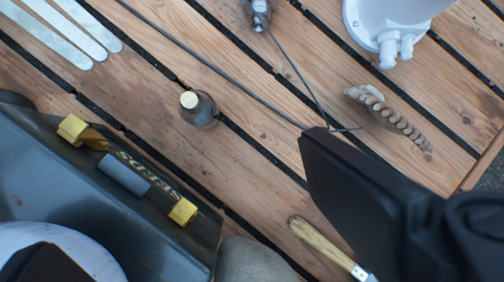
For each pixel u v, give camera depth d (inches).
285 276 9.11
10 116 6.33
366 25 11.99
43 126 7.06
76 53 11.34
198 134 11.78
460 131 12.88
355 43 12.55
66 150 6.75
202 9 11.99
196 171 11.72
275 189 12.02
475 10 13.15
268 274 8.59
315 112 12.31
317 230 12.13
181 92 11.76
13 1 11.27
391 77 12.66
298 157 12.16
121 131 11.59
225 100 11.93
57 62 11.35
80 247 4.55
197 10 11.96
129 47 11.64
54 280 2.32
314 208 12.15
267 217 11.94
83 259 4.34
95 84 11.46
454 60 12.95
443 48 12.96
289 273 9.51
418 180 12.65
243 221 11.86
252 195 11.91
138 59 11.64
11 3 11.17
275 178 12.03
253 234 11.89
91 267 4.34
